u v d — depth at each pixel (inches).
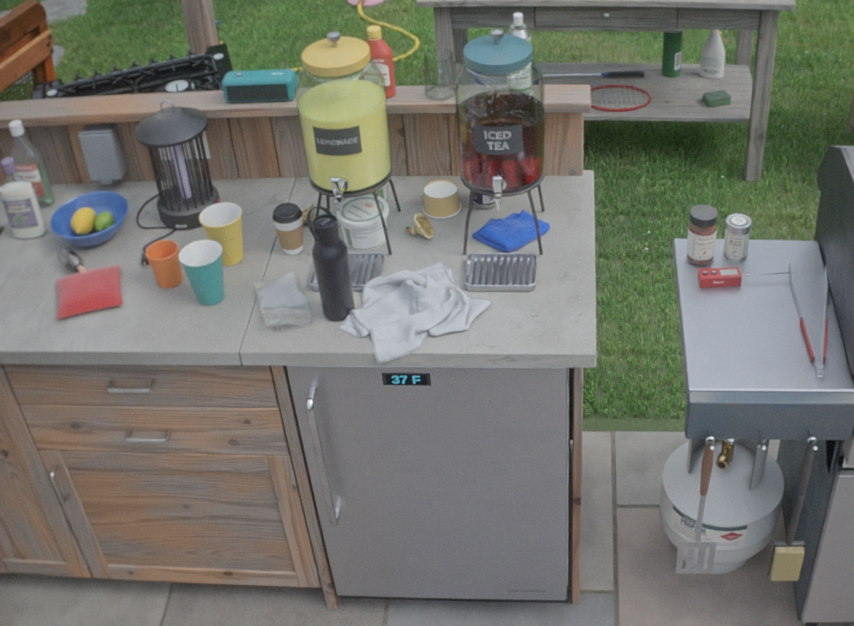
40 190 107.32
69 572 116.15
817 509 103.75
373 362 93.05
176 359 93.42
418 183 109.95
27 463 105.00
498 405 96.77
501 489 103.68
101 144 106.53
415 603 118.77
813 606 108.23
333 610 118.11
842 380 90.00
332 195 97.37
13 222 103.74
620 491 129.61
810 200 170.64
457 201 105.69
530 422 97.99
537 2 154.65
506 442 99.67
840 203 92.64
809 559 106.80
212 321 95.54
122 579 120.92
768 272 100.12
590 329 93.96
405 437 99.62
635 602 118.44
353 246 102.01
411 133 107.71
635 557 122.75
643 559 122.53
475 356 92.33
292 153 109.40
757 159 172.14
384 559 110.89
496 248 101.76
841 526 100.37
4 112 105.51
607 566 121.97
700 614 117.14
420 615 117.66
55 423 101.21
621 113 171.47
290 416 99.63
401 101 103.70
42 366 96.53
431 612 117.92
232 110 104.01
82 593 119.53
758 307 96.65
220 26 216.86
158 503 108.45
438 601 118.94
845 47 206.54
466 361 92.71
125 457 103.90
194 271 93.88
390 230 104.42
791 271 98.79
